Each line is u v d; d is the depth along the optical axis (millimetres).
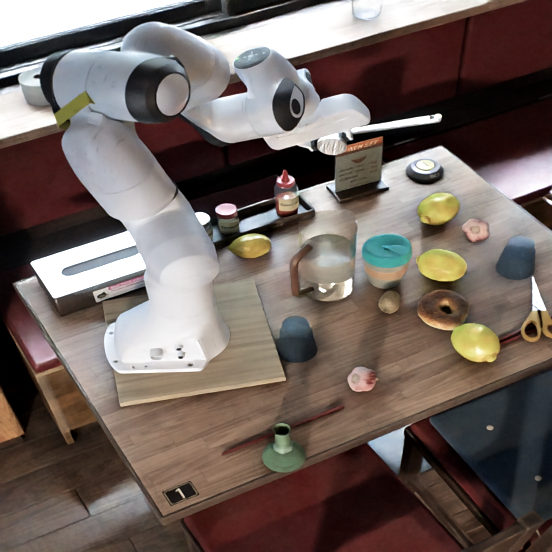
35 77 2070
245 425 1721
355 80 2496
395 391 1765
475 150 2667
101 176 1382
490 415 1981
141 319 1763
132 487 2402
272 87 1674
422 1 2347
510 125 2743
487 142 2690
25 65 2141
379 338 1857
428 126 2757
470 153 2658
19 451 2488
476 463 1901
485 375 1785
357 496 1885
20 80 2054
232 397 1766
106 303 1924
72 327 1901
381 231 2071
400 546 1806
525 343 1837
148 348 1766
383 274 1890
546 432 1947
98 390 1787
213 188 2590
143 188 1424
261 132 1700
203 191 2583
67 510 2361
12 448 2504
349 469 1930
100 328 1897
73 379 1808
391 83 2565
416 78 2594
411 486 2229
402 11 2316
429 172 2167
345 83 2488
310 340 1858
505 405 1998
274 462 1627
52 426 2541
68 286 1892
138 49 1385
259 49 1694
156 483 1641
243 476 1646
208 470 1656
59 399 2324
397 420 1719
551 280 1953
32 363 2174
